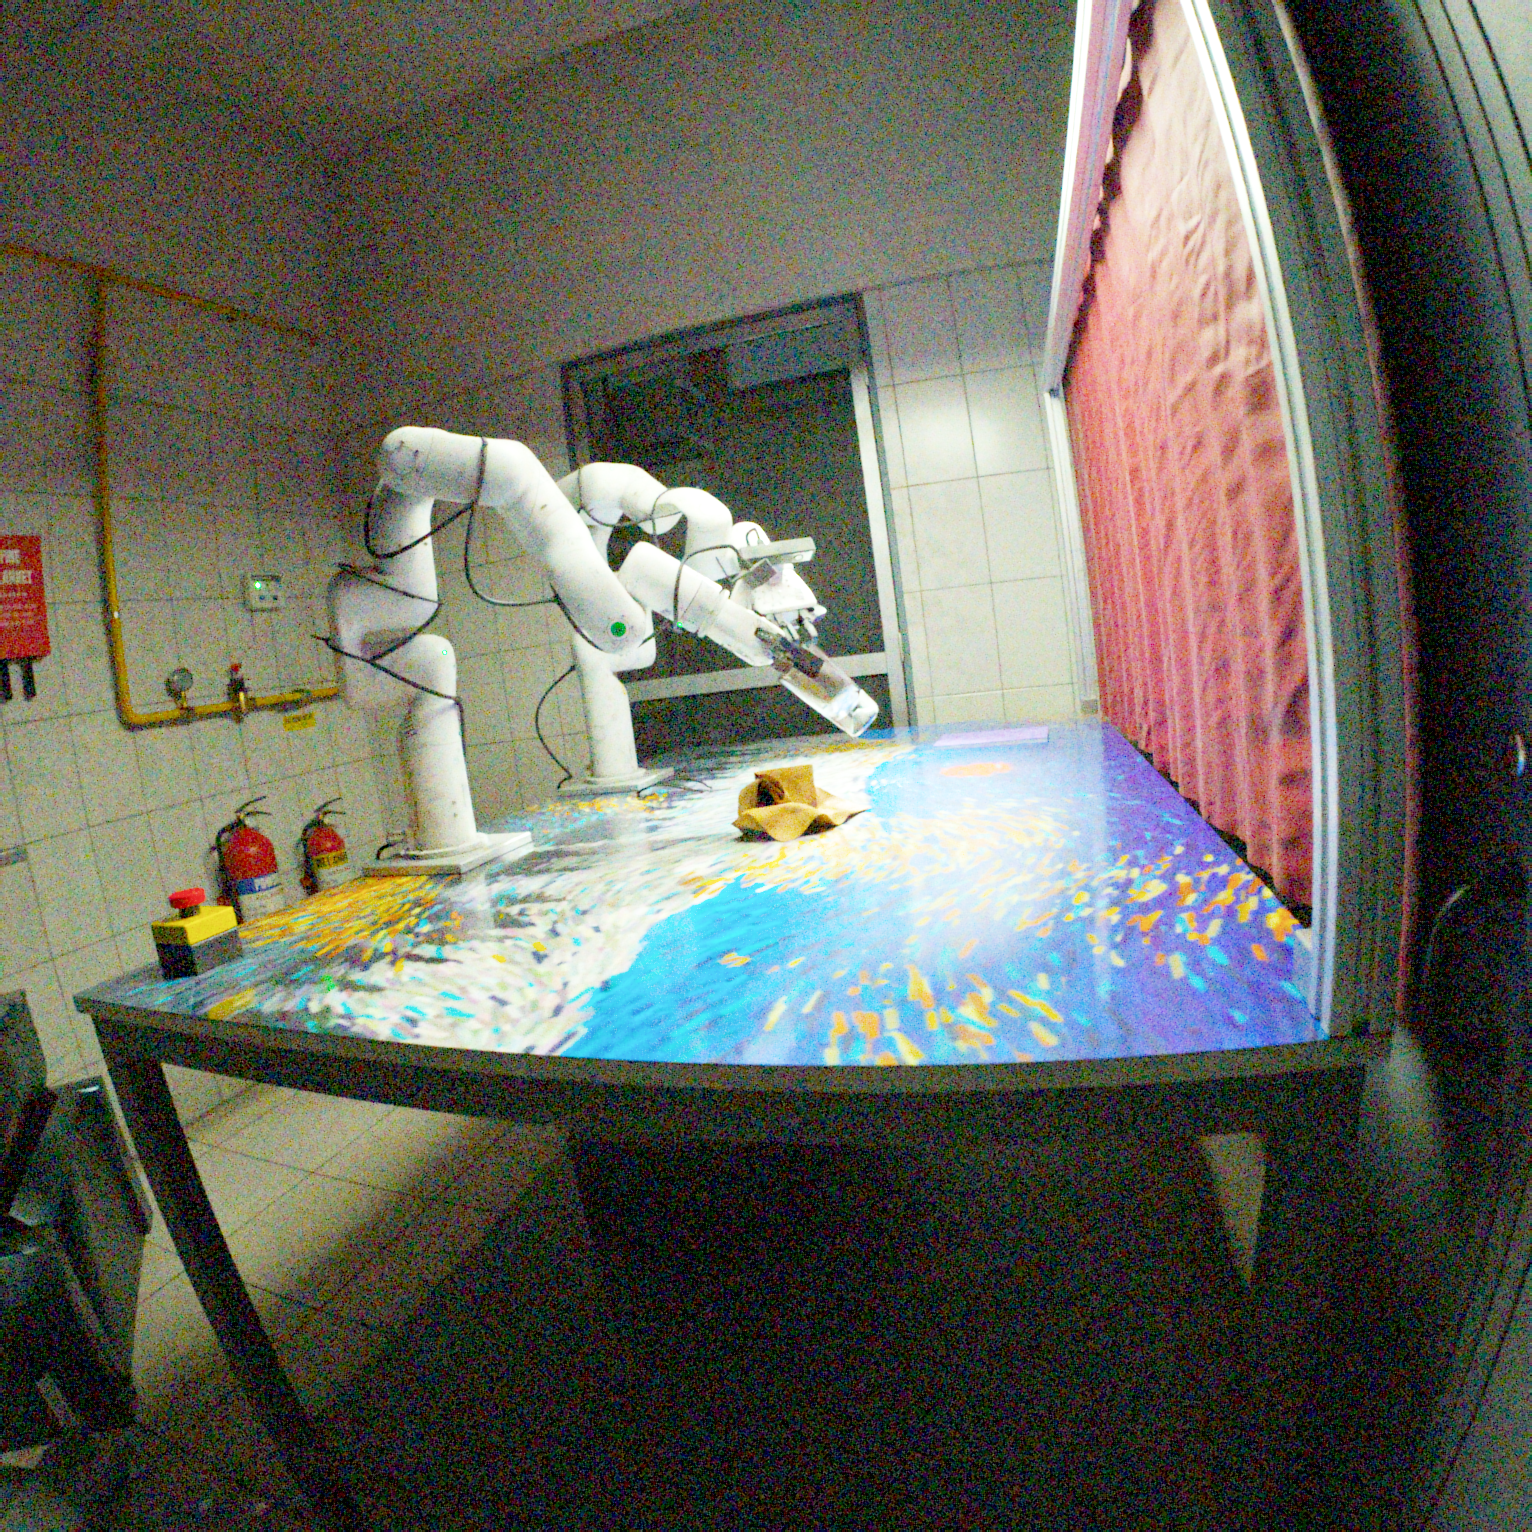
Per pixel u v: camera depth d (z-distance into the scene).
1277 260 0.352
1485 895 0.320
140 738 2.058
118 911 1.939
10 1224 1.340
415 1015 0.622
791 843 1.065
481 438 1.002
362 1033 0.592
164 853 2.109
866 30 2.125
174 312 2.123
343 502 2.883
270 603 2.515
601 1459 0.789
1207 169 0.548
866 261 2.267
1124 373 1.119
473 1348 0.977
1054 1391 0.814
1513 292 0.252
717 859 1.029
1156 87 0.609
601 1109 0.545
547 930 0.816
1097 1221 1.103
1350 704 0.378
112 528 1.970
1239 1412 0.469
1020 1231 1.116
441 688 1.159
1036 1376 0.842
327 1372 1.165
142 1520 0.677
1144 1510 0.627
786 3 2.167
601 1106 0.545
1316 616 0.398
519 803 2.860
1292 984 0.477
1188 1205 1.388
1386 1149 0.460
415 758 1.153
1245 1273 1.178
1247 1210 1.330
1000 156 2.105
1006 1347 0.899
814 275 2.314
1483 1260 0.314
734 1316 1.023
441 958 0.758
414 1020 0.612
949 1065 0.465
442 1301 1.074
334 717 2.838
